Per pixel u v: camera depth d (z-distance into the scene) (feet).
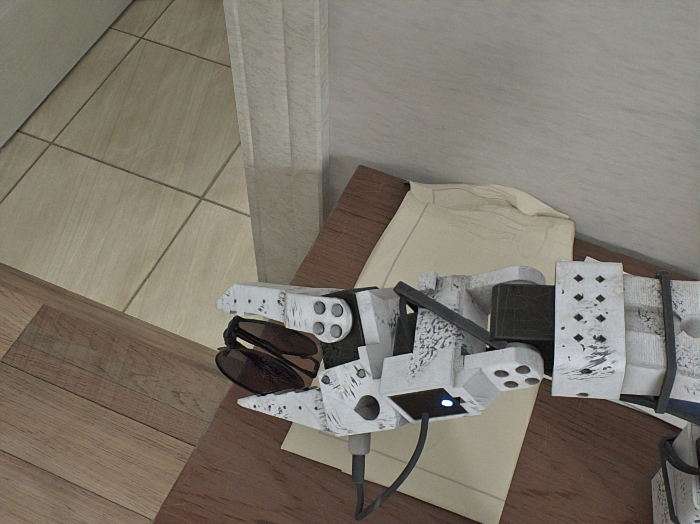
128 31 6.404
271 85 2.360
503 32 1.971
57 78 5.995
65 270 5.227
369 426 1.392
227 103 6.010
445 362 1.284
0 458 4.567
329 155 2.556
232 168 5.686
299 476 1.954
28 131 5.846
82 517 4.398
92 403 4.747
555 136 2.141
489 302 1.377
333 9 2.127
